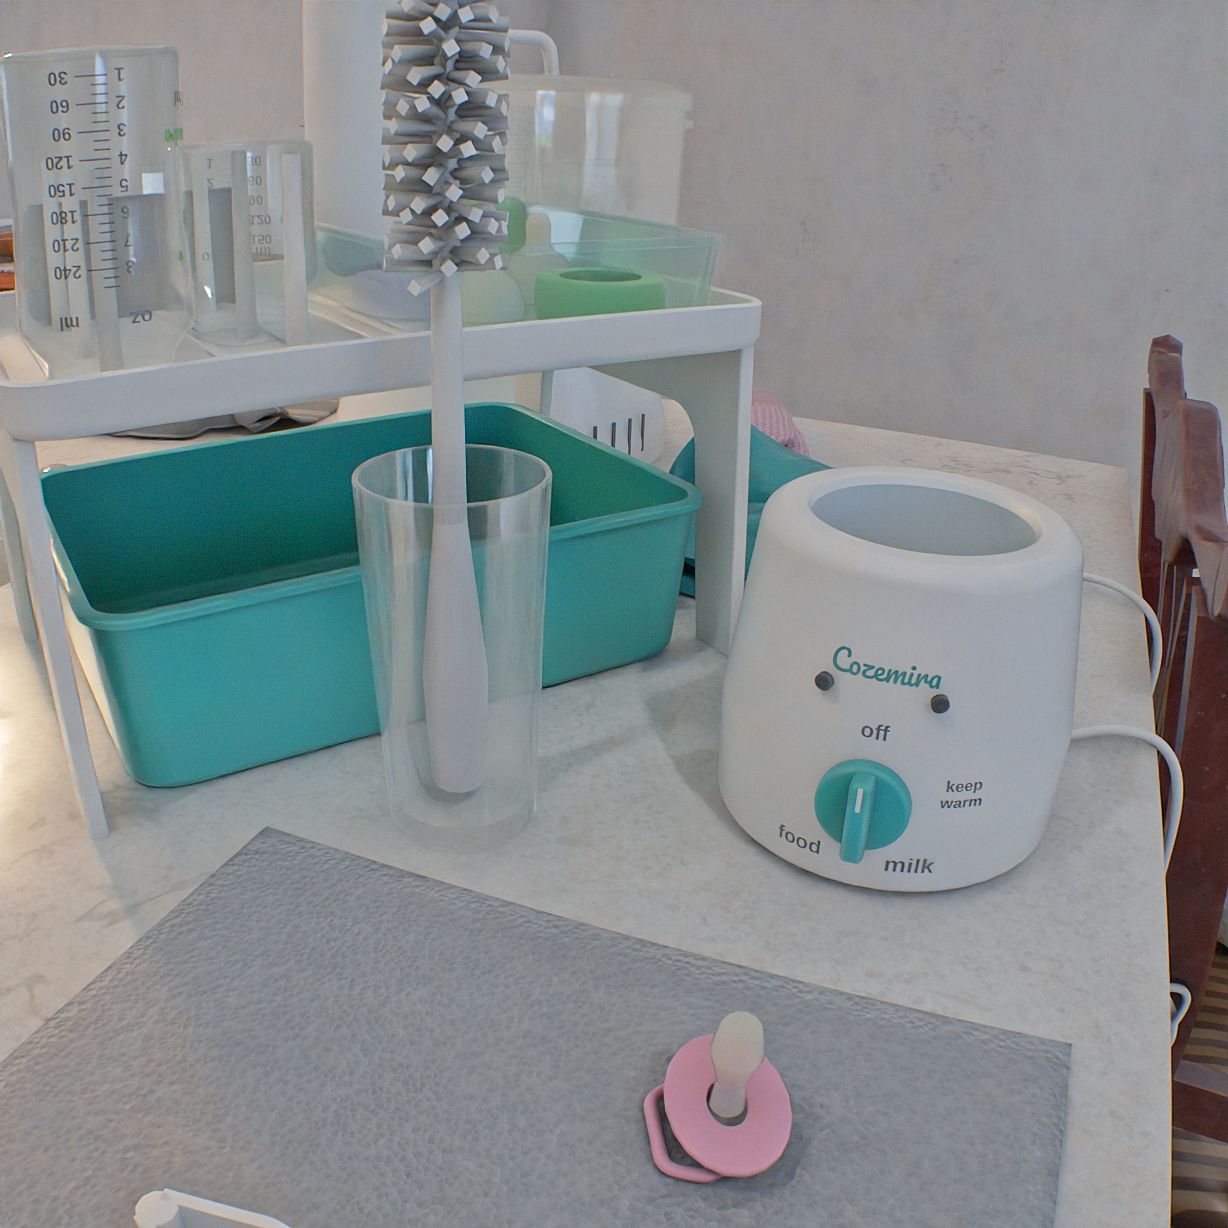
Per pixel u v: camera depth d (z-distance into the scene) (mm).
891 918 401
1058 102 2237
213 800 452
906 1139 301
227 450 616
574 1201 282
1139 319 2349
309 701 473
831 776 386
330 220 549
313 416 969
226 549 633
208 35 2534
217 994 343
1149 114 2176
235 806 449
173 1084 307
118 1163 278
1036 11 2178
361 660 479
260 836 421
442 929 379
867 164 2437
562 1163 294
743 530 563
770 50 2411
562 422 782
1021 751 389
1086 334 2405
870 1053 332
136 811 441
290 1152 290
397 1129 301
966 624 368
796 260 2580
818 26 2353
